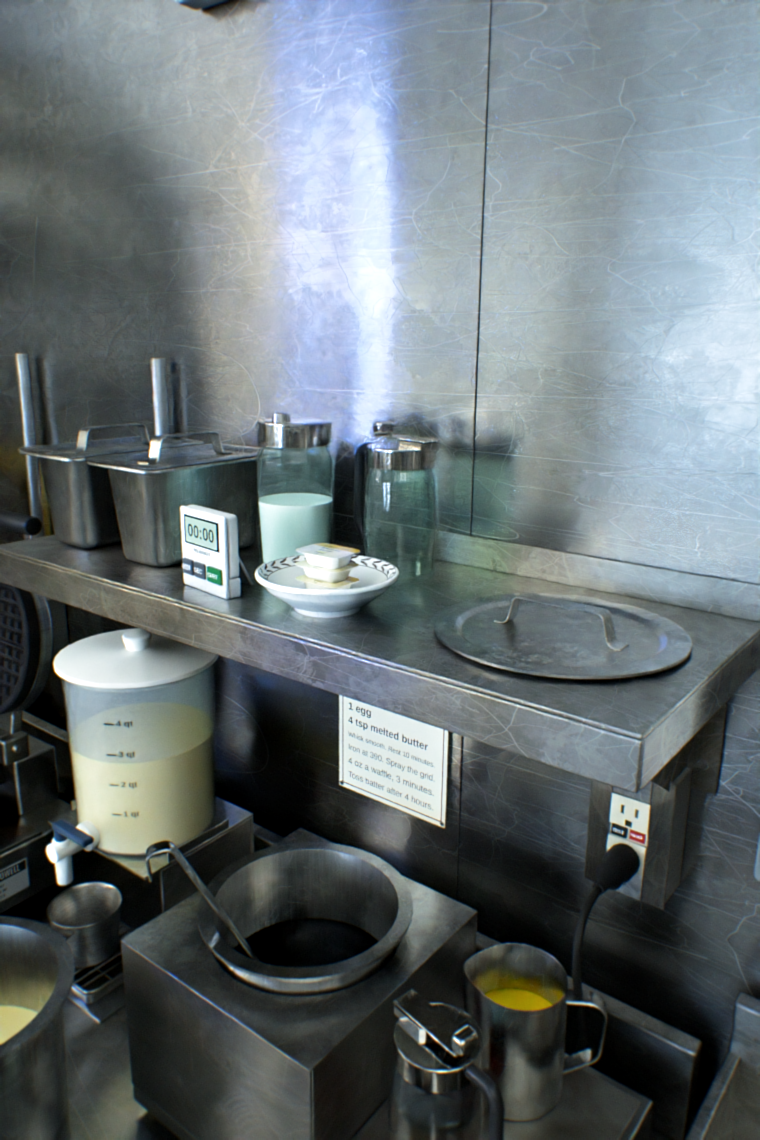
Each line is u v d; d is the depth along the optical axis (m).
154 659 0.949
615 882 0.721
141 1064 0.773
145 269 1.066
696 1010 0.794
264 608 0.709
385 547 0.910
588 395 0.743
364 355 0.883
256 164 0.923
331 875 0.850
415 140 0.799
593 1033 0.807
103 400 1.171
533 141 0.729
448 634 0.636
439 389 0.835
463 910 0.796
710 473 0.692
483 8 0.734
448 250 0.800
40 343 1.237
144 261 1.064
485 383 0.803
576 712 0.516
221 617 0.699
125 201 1.064
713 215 0.654
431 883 0.969
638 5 0.658
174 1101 0.749
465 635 0.645
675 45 0.647
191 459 0.854
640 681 0.565
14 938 0.779
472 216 0.778
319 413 0.936
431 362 0.835
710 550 0.704
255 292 0.960
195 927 0.769
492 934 0.929
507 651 0.612
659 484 0.720
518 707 0.536
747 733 0.715
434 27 0.765
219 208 0.969
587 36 0.685
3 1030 0.770
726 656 0.611
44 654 1.067
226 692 1.130
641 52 0.663
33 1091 0.682
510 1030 0.674
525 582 0.793
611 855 0.739
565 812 0.841
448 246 0.799
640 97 0.670
